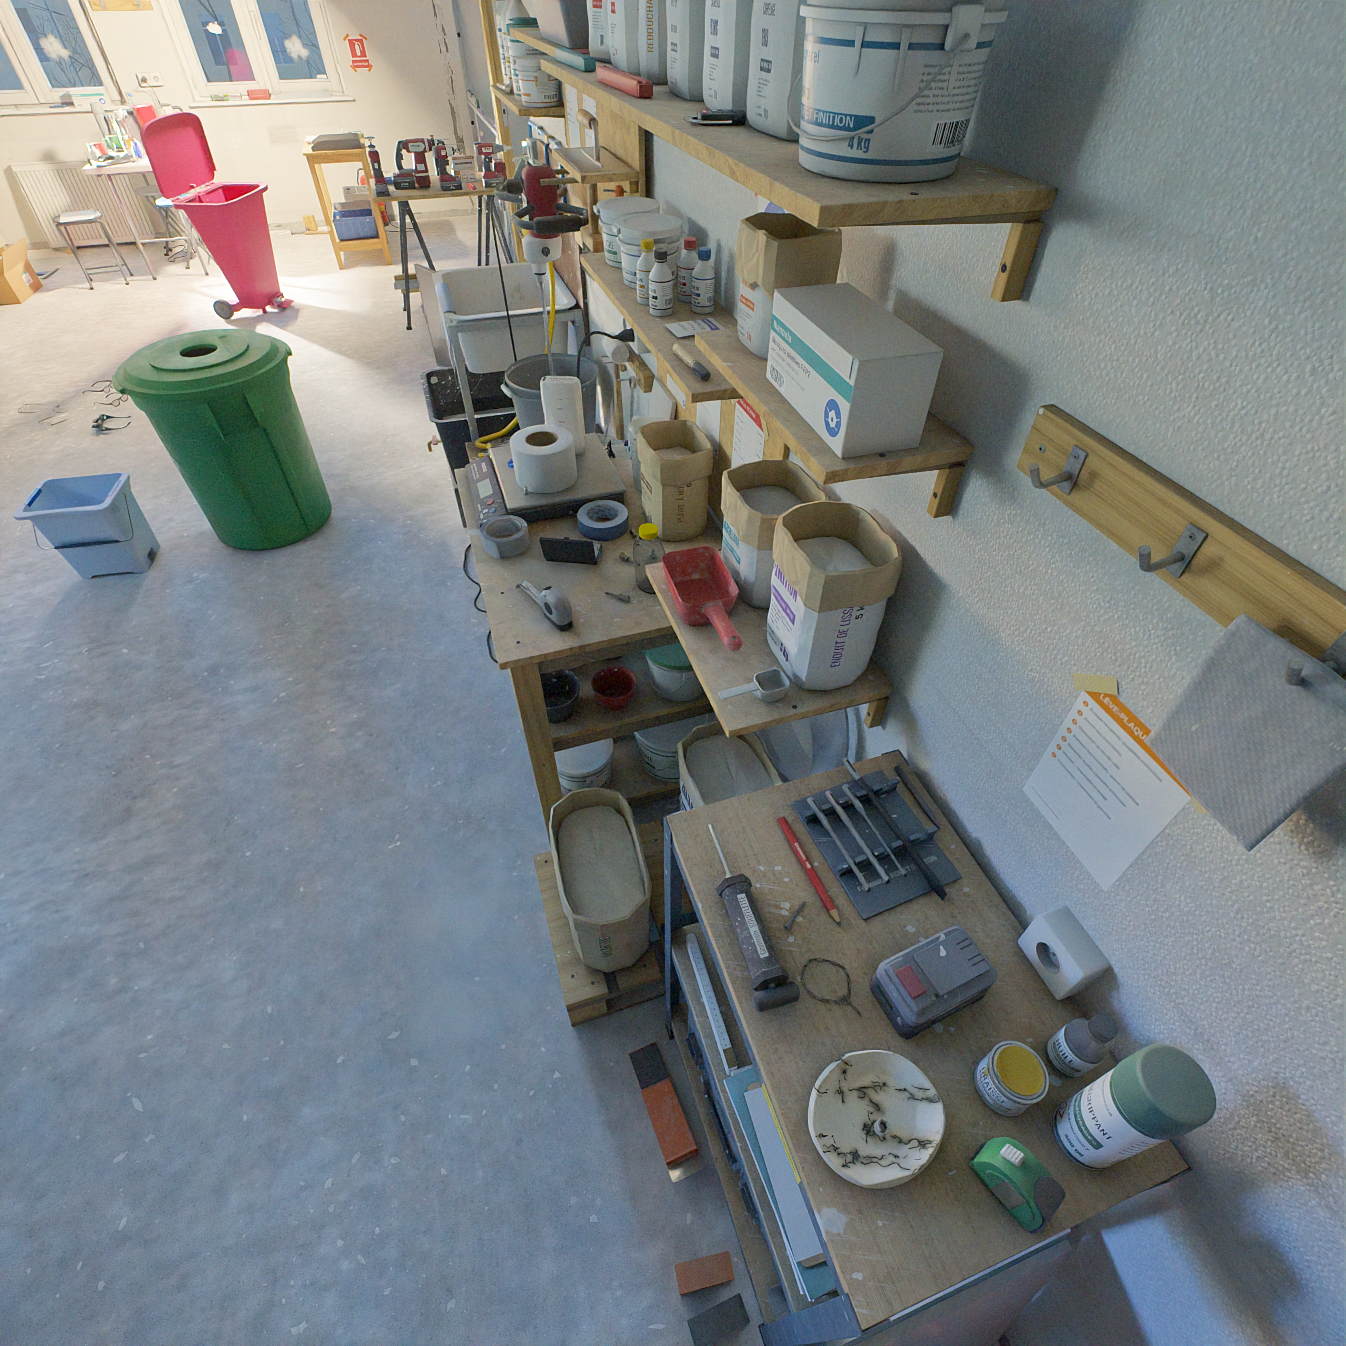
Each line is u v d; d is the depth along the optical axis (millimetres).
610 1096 1592
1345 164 456
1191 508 589
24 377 4216
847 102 623
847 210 608
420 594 2822
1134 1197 870
